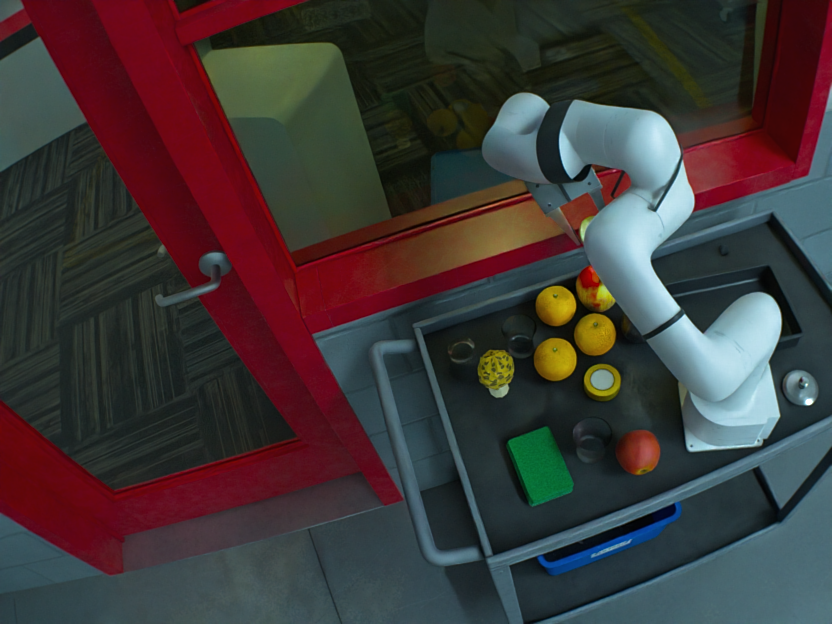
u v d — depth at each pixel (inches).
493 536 36.62
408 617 65.55
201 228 43.60
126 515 71.86
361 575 69.27
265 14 31.49
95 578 73.22
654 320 28.75
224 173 34.95
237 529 74.77
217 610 68.93
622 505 36.20
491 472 39.05
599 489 37.08
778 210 51.51
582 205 47.52
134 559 74.09
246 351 54.78
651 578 57.20
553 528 36.22
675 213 29.80
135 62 28.17
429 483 73.16
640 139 28.20
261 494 75.22
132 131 36.20
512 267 47.60
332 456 72.15
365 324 48.96
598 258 29.58
